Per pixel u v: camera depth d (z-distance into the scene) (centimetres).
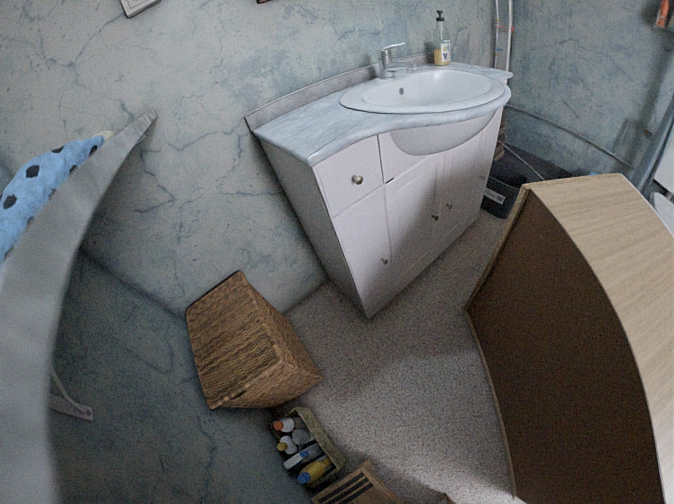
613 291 24.9
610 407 20.5
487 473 56.4
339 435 78.1
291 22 43.5
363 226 61.3
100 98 26.8
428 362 89.6
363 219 59.6
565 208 37.2
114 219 44.2
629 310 21.9
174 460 29.5
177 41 31.2
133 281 56.2
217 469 37.5
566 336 36.2
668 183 52.2
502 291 64.2
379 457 70.2
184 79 38.3
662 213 51.4
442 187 77.5
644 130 56.2
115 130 33.8
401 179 59.7
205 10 29.7
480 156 83.6
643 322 19.6
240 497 34.7
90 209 5.8
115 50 22.4
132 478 17.4
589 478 18.4
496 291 68.2
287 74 53.2
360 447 73.9
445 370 85.9
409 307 106.6
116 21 17.7
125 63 26.3
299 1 40.0
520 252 51.6
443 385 82.4
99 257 44.9
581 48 62.5
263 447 61.1
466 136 49.4
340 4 45.7
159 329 58.5
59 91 17.4
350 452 73.2
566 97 94.5
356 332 104.5
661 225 26.6
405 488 60.6
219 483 34.0
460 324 96.1
